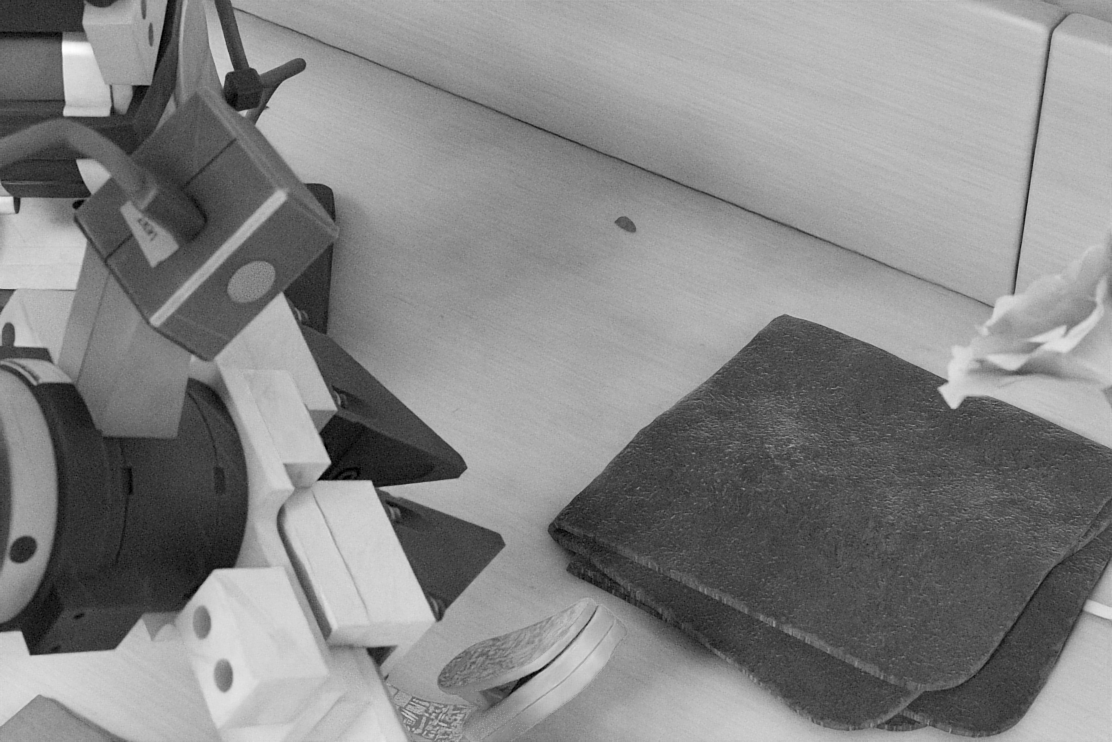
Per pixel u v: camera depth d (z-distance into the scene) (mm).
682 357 790
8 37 634
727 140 836
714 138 840
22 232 710
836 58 783
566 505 736
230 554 529
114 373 494
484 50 888
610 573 703
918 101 772
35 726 665
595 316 808
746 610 688
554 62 868
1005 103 751
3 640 697
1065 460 730
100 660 690
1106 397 461
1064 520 712
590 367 788
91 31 608
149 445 513
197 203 483
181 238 478
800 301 812
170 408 510
